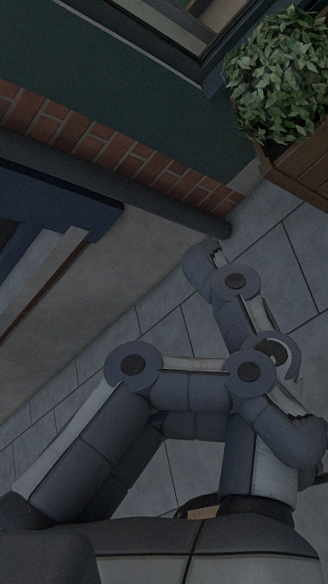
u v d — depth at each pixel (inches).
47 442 108.29
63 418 104.40
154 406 5.45
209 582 3.90
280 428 4.95
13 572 2.19
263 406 5.10
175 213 65.42
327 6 45.67
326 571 55.44
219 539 4.24
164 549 4.07
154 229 72.17
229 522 4.45
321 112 43.93
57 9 41.45
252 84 42.94
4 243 102.54
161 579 3.86
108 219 66.47
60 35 43.76
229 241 74.06
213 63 52.01
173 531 4.32
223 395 5.25
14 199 58.71
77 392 101.53
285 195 67.11
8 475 121.42
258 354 5.42
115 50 46.82
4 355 94.79
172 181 65.62
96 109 52.53
